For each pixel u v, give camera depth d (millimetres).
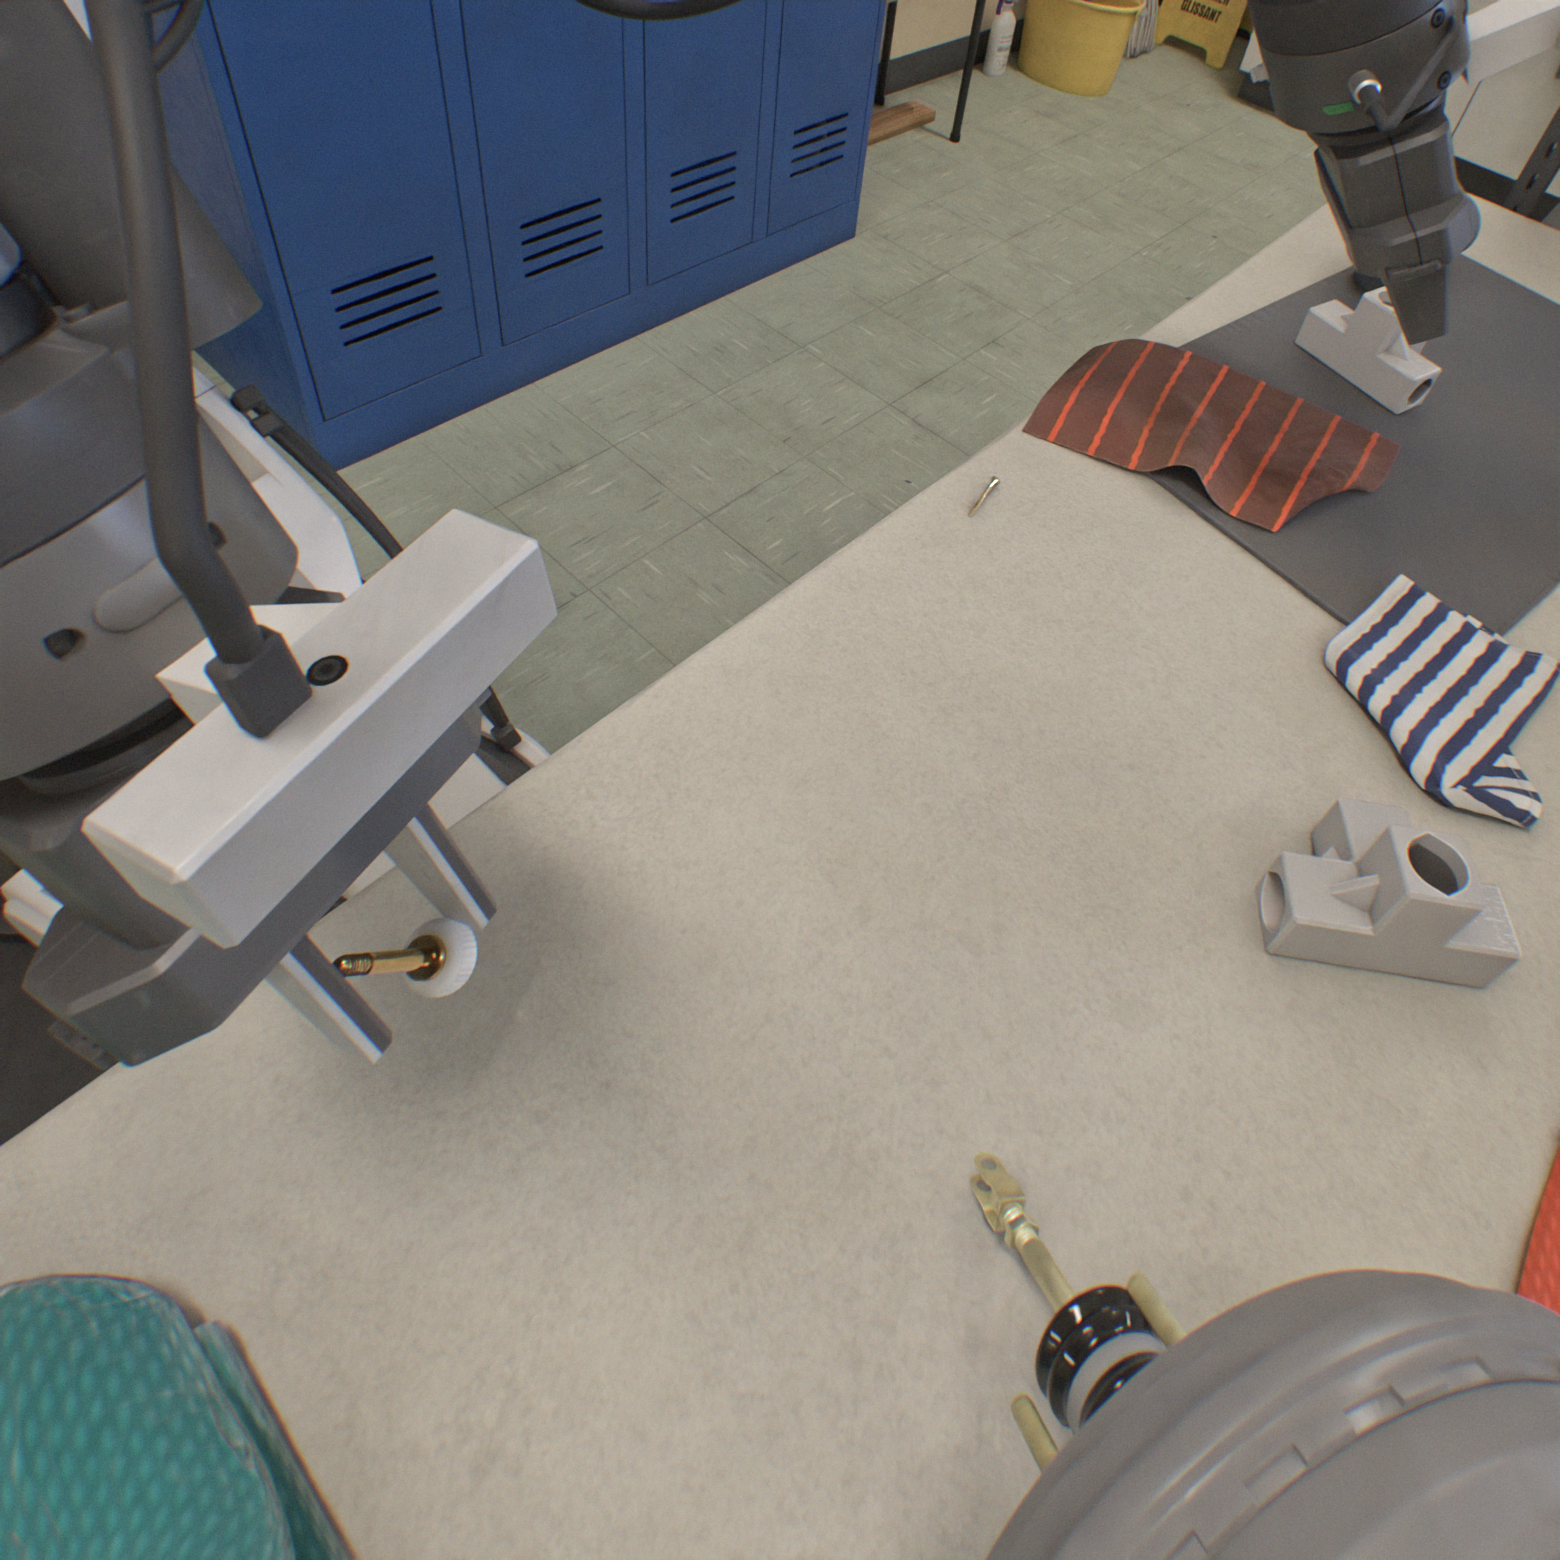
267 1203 390
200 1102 410
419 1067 429
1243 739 604
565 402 1875
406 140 1471
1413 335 577
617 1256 392
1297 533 735
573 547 1631
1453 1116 469
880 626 629
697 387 1955
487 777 663
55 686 216
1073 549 699
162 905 190
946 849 530
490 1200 400
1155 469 752
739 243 2128
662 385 1946
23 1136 396
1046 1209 422
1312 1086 470
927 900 509
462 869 328
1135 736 596
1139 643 647
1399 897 471
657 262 1978
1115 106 3200
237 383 1760
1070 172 2826
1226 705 621
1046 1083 456
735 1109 433
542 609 241
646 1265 392
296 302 1475
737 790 538
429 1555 331
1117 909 519
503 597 227
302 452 623
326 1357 362
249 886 186
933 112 2921
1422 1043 491
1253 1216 430
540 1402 360
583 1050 441
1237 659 648
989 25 3244
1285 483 754
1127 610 665
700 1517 345
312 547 603
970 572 671
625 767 539
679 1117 428
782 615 625
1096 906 518
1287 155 3103
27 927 854
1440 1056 487
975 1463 364
